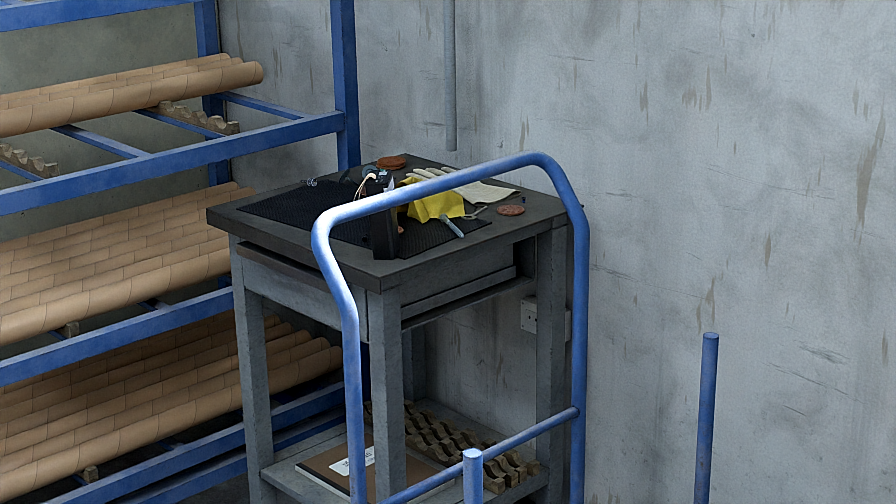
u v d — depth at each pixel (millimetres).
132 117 3460
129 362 3230
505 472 2870
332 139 3338
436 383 3283
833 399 2413
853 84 2216
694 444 2696
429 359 3279
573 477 2517
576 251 2353
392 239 2407
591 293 2801
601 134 2663
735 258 2494
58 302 2679
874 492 2400
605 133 2654
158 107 3031
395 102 3116
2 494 2676
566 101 2710
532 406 3037
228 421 3540
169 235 3062
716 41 2398
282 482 2866
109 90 2951
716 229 2510
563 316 2797
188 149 2709
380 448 2540
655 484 2809
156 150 3536
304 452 2989
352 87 2965
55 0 2430
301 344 3280
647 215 2628
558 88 2717
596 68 2627
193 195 3335
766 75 2338
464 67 2909
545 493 2933
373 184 2361
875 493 2399
